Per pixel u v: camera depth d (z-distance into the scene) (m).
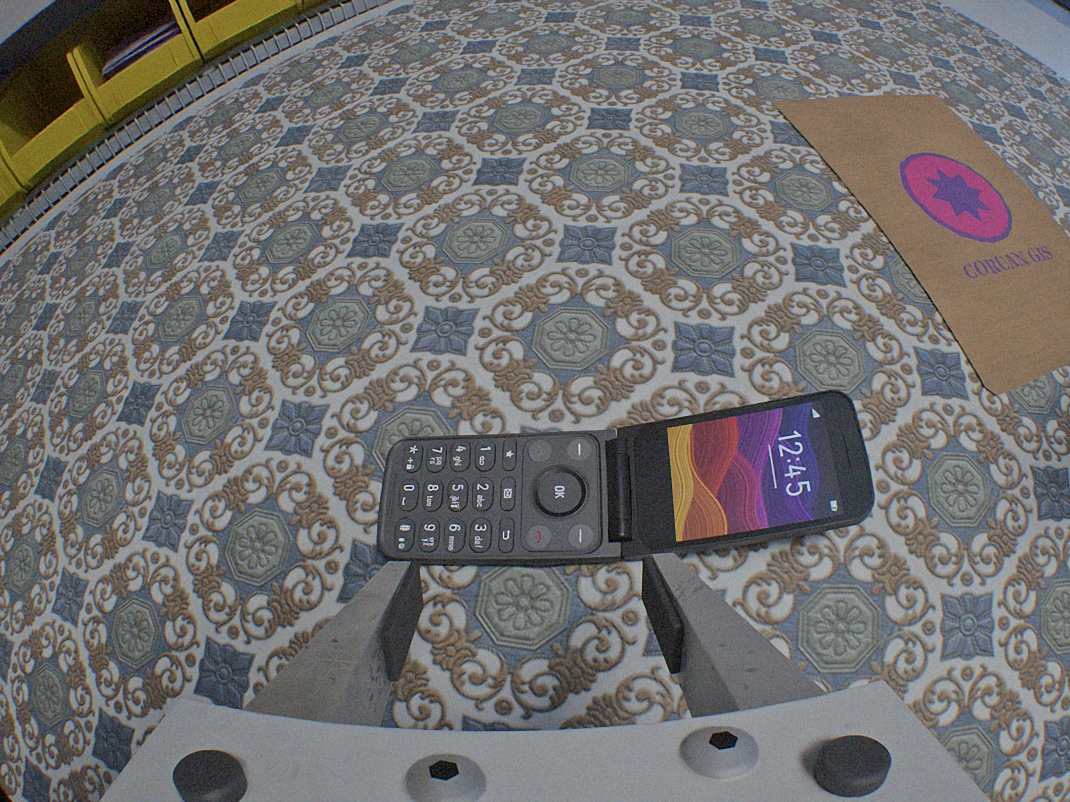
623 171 0.293
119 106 0.510
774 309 0.239
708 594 0.107
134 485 0.225
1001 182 0.274
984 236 0.251
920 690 0.153
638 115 0.320
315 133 0.352
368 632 0.093
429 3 0.461
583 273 0.258
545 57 0.370
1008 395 0.205
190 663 0.181
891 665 0.160
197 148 0.376
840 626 0.171
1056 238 0.247
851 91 0.328
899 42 0.373
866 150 0.291
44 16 0.561
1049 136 0.304
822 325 0.232
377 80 0.382
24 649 0.181
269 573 0.200
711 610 0.100
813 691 0.069
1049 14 2.356
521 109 0.334
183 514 0.215
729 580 0.184
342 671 0.079
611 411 0.222
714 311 0.241
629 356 0.233
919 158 0.286
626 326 0.241
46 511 0.221
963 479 0.190
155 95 0.544
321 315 0.263
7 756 0.149
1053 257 0.241
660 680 0.170
